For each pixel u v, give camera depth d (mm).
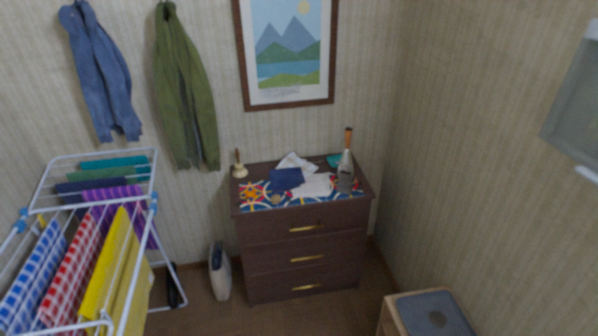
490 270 1197
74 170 1701
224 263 1933
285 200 1598
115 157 1701
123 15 1355
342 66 1643
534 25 905
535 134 942
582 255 847
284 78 1612
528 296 1038
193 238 2110
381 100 1791
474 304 1314
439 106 1390
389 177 1988
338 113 1789
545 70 888
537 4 889
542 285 981
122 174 1599
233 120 1702
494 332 1217
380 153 1994
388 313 1497
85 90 1341
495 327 1208
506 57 1012
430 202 1553
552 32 856
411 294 1445
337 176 1720
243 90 1599
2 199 1352
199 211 1996
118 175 1598
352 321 1932
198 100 1426
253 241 1665
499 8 1017
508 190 1067
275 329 1902
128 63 1460
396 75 1724
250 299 1929
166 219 1985
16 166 1454
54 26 1334
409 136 1680
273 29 1476
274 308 2007
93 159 1685
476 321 1315
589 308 846
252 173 1783
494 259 1170
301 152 1888
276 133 1790
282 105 1680
